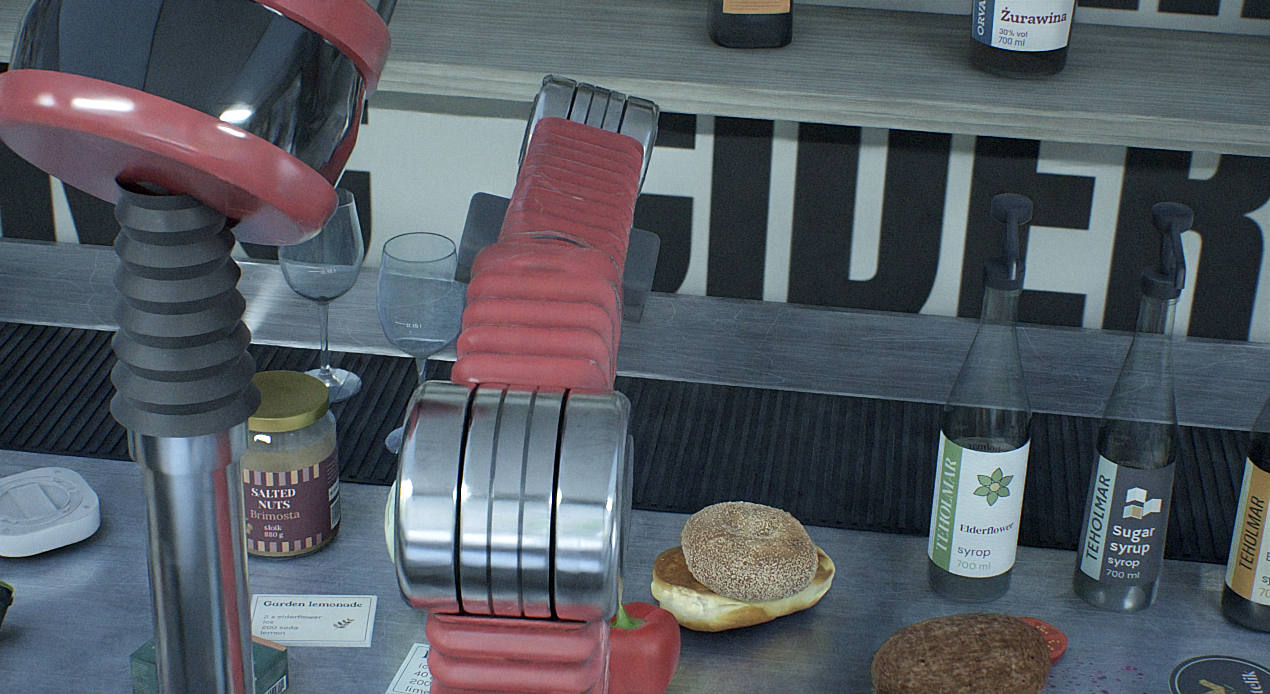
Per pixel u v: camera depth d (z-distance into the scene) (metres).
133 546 1.901
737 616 1.775
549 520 0.953
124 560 1.881
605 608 0.976
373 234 2.202
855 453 2.082
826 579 1.805
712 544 1.749
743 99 1.830
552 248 1.084
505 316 1.053
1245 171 2.050
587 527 0.952
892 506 1.996
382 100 2.135
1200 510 2.005
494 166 2.151
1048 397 2.167
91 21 0.926
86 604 1.819
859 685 1.748
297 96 0.944
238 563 1.081
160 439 1.029
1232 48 1.952
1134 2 1.993
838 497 2.002
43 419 2.090
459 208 2.176
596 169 1.222
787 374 2.194
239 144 0.925
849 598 1.861
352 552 1.903
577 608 0.976
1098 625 1.835
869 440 2.105
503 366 1.023
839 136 2.089
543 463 0.956
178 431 1.020
